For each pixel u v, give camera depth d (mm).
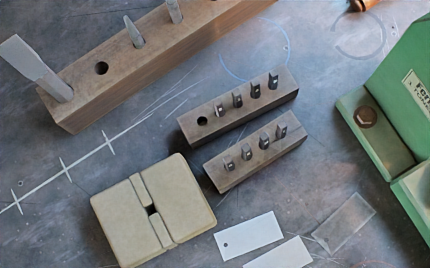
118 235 569
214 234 600
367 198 597
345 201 598
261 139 553
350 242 588
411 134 559
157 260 600
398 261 579
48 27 676
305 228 595
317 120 621
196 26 594
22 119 650
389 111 582
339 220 592
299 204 601
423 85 470
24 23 680
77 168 631
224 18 611
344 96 605
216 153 622
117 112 642
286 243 591
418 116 518
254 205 605
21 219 622
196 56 650
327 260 585
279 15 654
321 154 612
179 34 594
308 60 638
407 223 587
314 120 621
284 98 611
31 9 684
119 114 642
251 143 591
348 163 607
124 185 580
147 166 625
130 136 634
